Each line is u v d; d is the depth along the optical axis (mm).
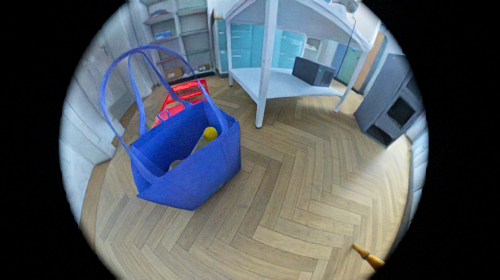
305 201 431
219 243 325
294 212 403
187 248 294
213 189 407
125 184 429
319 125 787
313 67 695
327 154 601
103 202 308
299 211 404
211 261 271
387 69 344
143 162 266
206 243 320
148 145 291
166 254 256
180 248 288
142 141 264
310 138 689
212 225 372
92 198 283
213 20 828
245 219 394
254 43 1104
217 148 279
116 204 335
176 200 263
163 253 255
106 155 488
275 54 1295
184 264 244
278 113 861
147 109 986
